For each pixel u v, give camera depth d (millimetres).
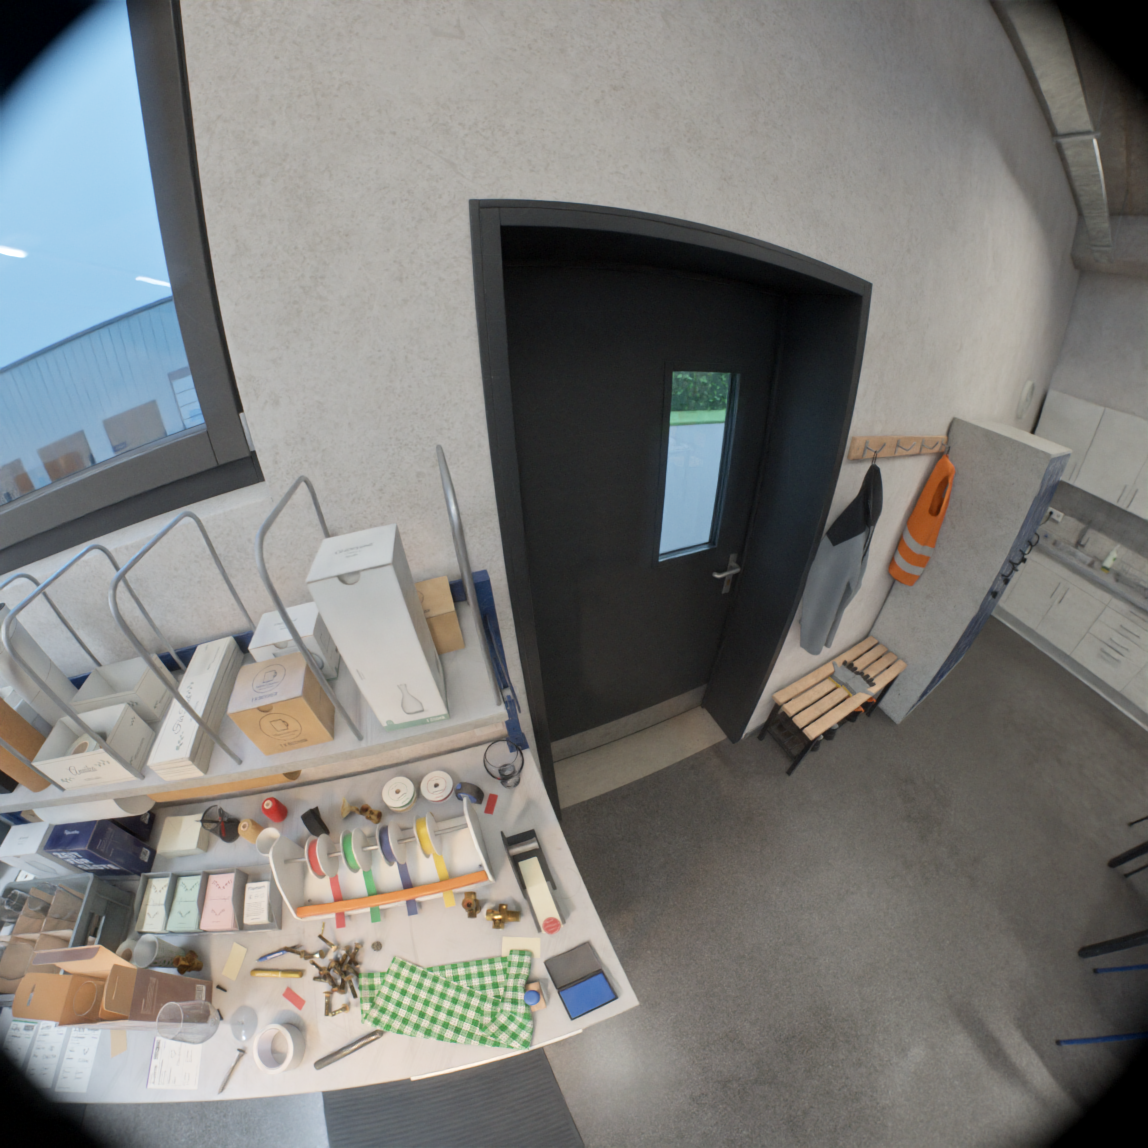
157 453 513
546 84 363
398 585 415
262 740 452
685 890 1356
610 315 921
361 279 463
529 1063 780
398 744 524
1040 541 2064
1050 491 1265
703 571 1584
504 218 481
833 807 1574
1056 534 2148
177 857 645
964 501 1345
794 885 1291
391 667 470
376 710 500
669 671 1880
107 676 483
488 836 861
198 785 416
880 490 1110
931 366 1062
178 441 525
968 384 1240
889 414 1093
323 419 555
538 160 443
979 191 687
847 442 1073
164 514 578
